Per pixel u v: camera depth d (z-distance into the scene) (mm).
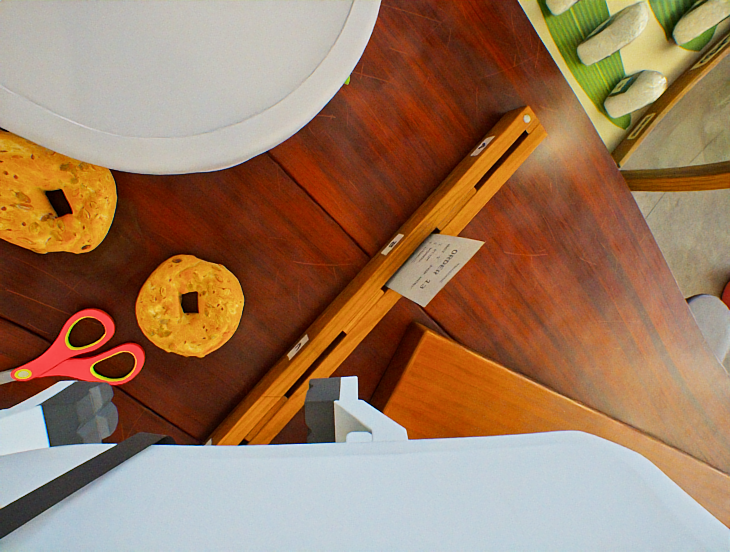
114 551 50
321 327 387
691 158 2005
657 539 51
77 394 108
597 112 595
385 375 449
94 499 58
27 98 151
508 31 416
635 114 621
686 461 639
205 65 166
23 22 148
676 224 2075
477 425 466
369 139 394
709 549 51
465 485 63
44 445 105
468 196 404
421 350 419
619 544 50
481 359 447
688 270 2190
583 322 540
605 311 551
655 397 638
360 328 395
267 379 394
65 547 52
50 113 151
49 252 323
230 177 360
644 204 1960
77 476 58
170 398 384
